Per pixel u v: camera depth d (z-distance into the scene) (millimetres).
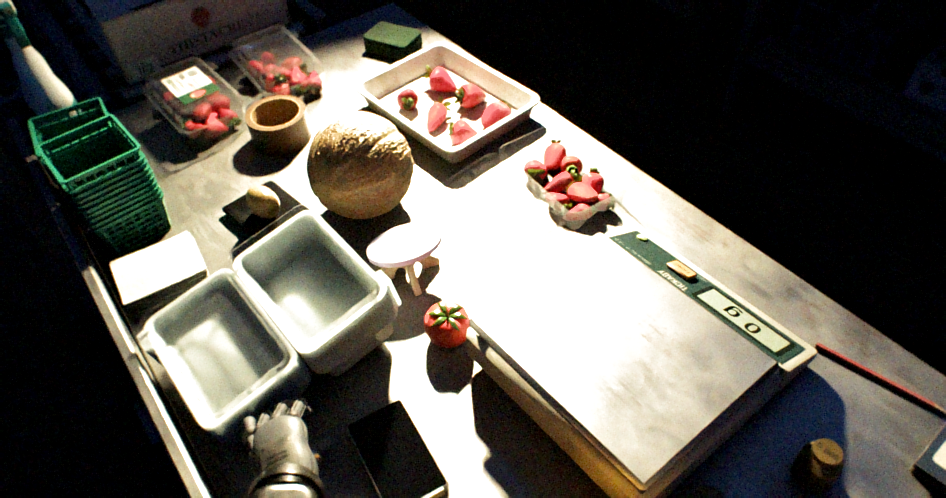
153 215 982
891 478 715
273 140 1100
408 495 712
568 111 2610
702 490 671
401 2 3246
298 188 1067
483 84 1212
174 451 713
